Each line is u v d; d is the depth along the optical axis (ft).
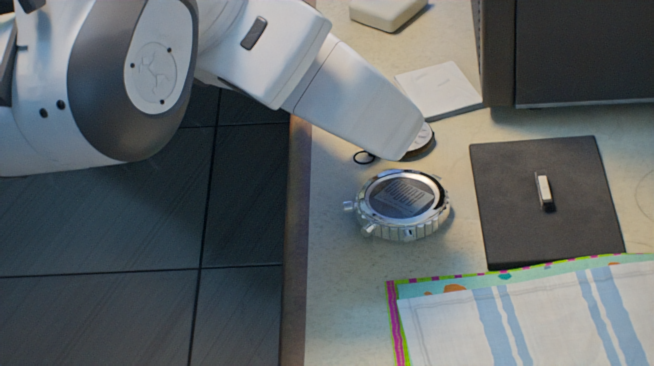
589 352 3.018
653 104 3.665
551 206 3.353
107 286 6.995
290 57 2.930
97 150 2.723
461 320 3.113
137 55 2.709
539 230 3.293
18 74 2.737
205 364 6.554
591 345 3.033
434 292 3.190
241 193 7.458
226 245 7.159
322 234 3.373
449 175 3.506
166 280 7.000
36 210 7.465
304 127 3.688
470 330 3.089
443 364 3.020
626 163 3.495
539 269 3.213
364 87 3.045
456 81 3.766
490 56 3.530
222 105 8.052
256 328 6.707
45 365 6.618
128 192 7.527
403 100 3.097
